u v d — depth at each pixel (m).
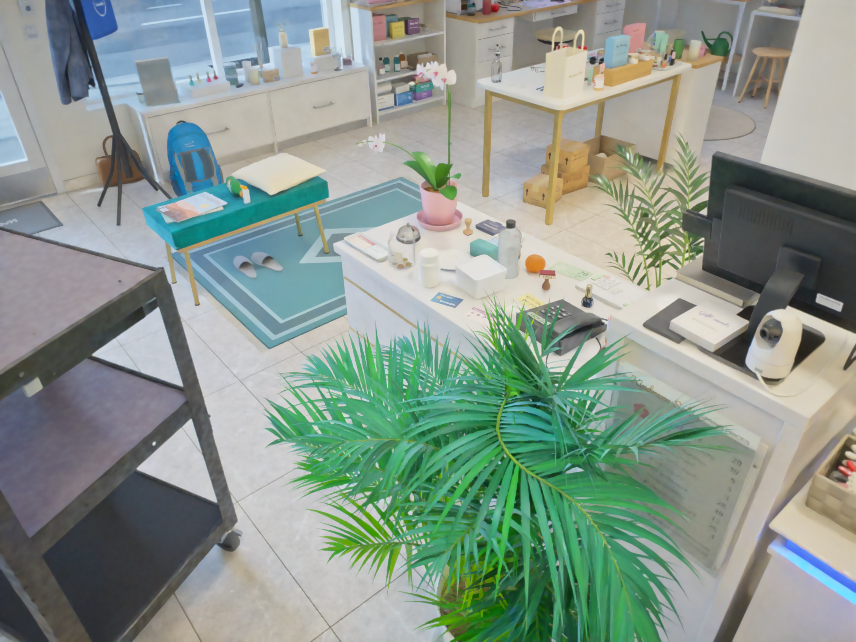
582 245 3.756
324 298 3.329
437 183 2.228
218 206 3.213
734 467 1.245
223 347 3.008
